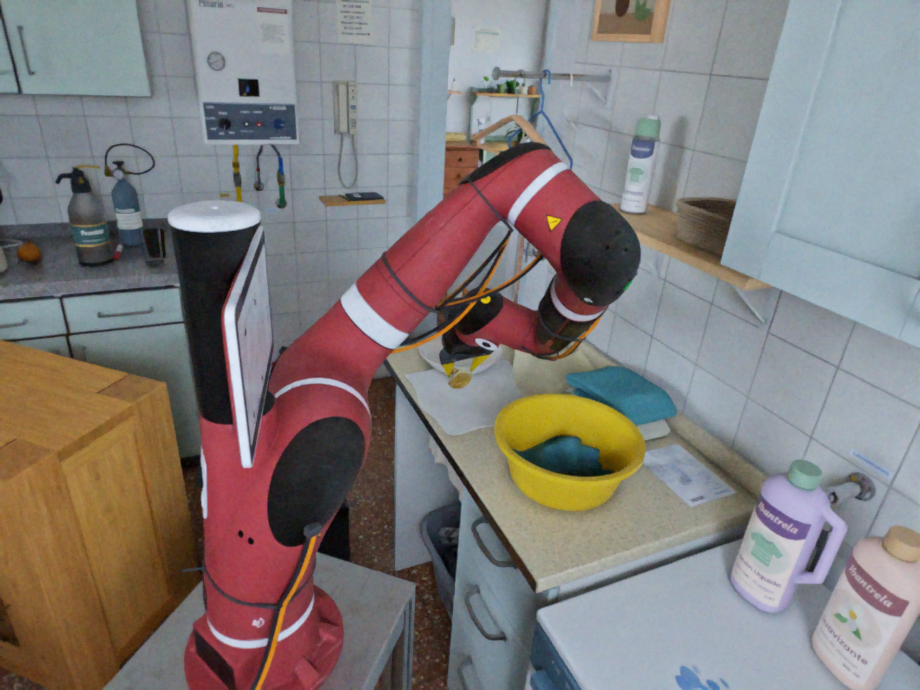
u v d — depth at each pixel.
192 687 0.760
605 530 1.112
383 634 0.855
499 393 1.530
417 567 2.127
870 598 0.834
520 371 1.620
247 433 0.537
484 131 1.578
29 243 2.079
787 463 1.181
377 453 2.700
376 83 2.638
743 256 0.854
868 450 1.029
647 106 1.404
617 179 1.535
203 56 2.145
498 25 5.781
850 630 0.868
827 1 0.701
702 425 1.375
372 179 2.813
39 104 2.194
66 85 1.934
